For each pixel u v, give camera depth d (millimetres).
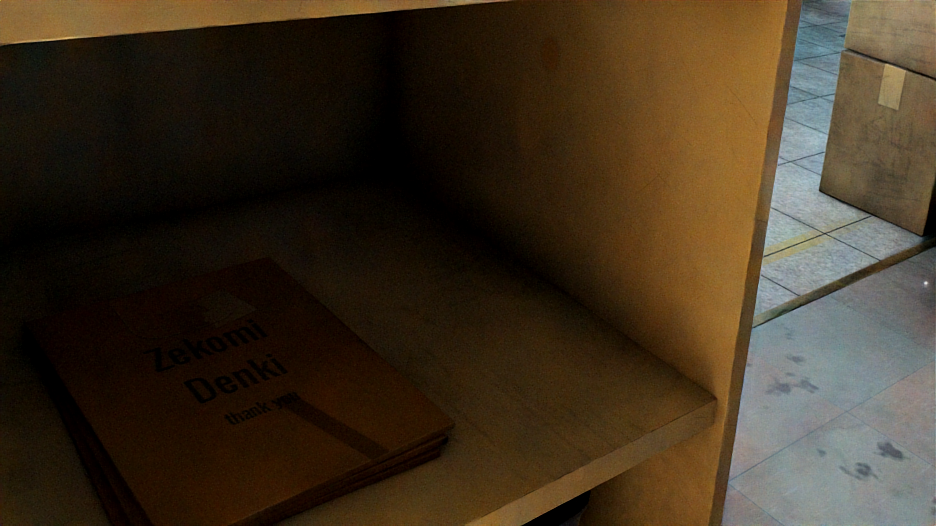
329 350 698
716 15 672
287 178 973
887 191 2201
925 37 2087
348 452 599
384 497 588
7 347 687
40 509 551
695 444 743
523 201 870
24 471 577
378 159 1039
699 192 706
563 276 840
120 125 851
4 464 581
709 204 700
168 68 865
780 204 2242
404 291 815
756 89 654
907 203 2169
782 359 1628
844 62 2238
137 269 804
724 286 700
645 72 732
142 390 635
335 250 869
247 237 874
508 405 685
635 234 764
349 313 775
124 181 866
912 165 2146
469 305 805
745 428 1442
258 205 936
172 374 654
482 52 887
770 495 1310
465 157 931
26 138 803
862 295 1869
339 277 825
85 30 360
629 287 777
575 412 685
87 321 701
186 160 899
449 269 858
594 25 768
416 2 452
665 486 775
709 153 694
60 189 832
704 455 737
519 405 686
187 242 854
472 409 676
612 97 763
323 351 696
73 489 568
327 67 969
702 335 723
